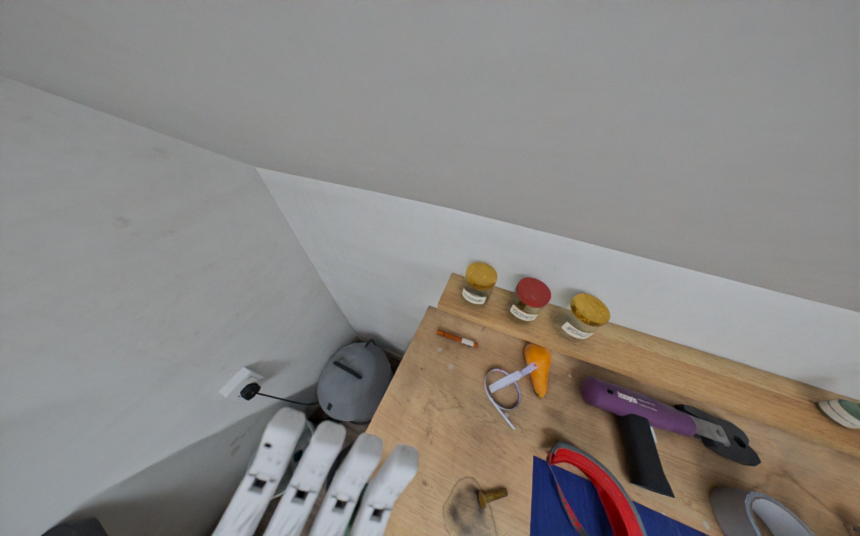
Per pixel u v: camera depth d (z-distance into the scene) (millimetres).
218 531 71
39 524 313
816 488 328
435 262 470
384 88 79
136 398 394
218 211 447
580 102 60
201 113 168
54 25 87
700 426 369
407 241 458
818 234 88
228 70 92
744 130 51
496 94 67
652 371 313
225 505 668
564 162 98
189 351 464
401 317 775
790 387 296
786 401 281
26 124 230
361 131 127
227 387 562
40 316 273
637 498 322
